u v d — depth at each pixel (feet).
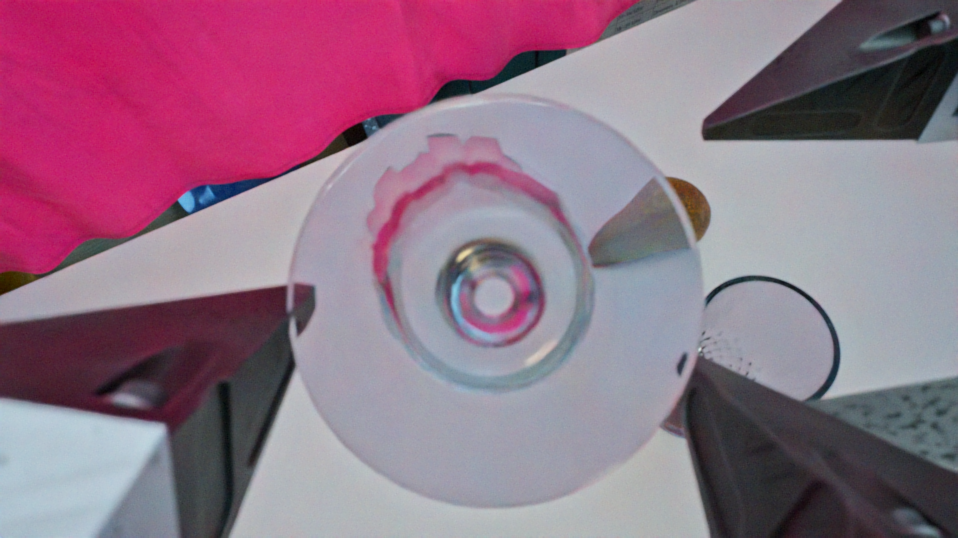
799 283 1.782
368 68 1.917
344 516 1.615
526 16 2.049
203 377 0.226
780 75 0.532
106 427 0.175
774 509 0.270
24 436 0.167
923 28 0.488
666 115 2.052
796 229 1.851
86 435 0.171
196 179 2.038
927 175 1.892
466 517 1.592
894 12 0.505
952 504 0.245
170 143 1.835
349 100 2.017
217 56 1.574
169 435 0.183
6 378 0.198
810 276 1.788
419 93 2.065
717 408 0.337
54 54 1.448
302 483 1.656
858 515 0.221
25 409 0.175
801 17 2.179
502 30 2.012
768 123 0.542
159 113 1.696
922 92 0.511
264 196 2.038
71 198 1.766
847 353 1.691
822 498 0.245
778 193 1.905
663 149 1.999
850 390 1.651
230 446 0.252
